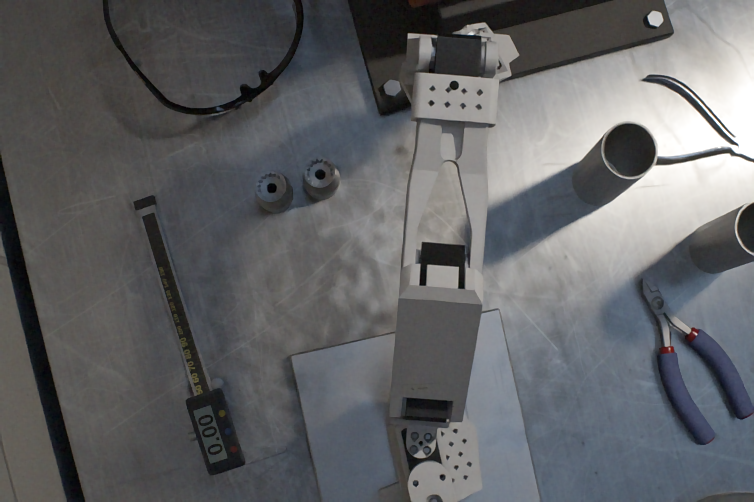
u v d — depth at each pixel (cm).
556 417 99.8
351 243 101.4
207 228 101.5
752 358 100.3
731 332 100.5
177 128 102.4
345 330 100.6
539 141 102.3
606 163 87.9
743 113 102.5
